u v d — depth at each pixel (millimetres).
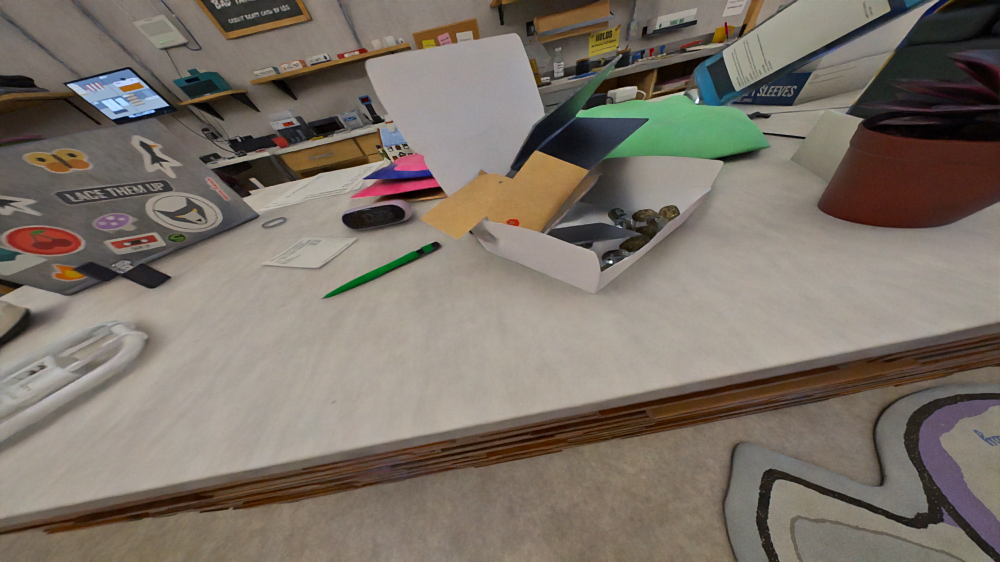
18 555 845
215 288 330
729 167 327
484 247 287
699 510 644
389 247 329
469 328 200
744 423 762
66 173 330
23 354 291
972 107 140
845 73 440
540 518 685
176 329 274
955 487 590
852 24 322
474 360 176
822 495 618
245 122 1908
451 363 178
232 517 817
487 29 1709
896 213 190
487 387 160
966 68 163
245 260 382
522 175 218
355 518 758
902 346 148
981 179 156
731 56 412
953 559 520
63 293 395
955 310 144
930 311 146
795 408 767
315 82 1790
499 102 243
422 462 396
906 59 268
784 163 309
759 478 660
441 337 198
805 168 290
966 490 584
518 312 203
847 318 152
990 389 711
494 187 232
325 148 1745
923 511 572
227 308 287
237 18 1508
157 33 1494
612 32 1814
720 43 1762
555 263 198
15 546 868
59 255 368
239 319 266
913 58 264
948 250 175
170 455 164
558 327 185
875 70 447
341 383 182
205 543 777
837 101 442
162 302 327
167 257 456
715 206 266
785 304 166
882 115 198
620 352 161
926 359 318
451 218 223
